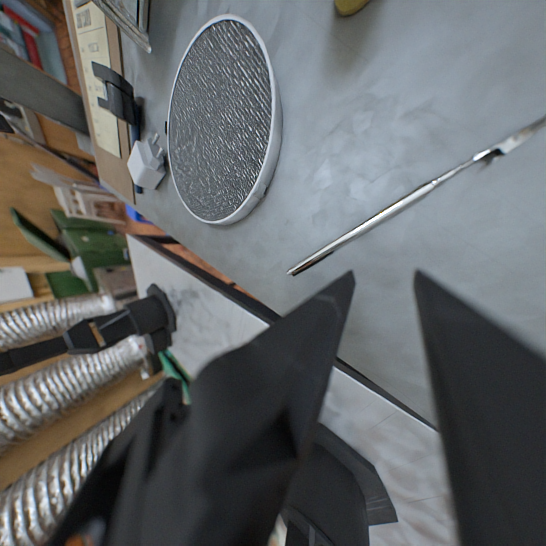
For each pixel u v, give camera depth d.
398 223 0.082
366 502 0.191
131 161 0.176
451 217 0.071
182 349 0.444
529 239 0.061
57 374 1.297
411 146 0.071
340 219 0.096
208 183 0.132
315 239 0.108
